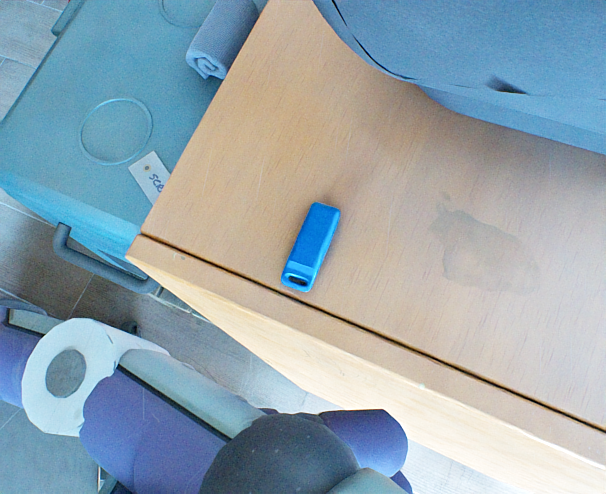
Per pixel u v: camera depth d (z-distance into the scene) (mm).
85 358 78
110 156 620
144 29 669
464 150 295
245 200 302
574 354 257
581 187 281
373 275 281
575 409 250
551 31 132
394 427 108
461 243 280
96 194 607
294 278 285
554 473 368
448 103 294
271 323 283
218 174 309
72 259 717
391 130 304
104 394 73
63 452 883
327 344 272
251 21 605
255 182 305
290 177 303
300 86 320
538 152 290
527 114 275
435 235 283
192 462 65
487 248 278
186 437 67
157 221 305
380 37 189
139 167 608
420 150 299
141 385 73
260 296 284
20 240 1391
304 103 317
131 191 602
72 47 674
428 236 283
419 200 290
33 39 1587
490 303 269
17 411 765
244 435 65
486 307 269
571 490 445
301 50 328
